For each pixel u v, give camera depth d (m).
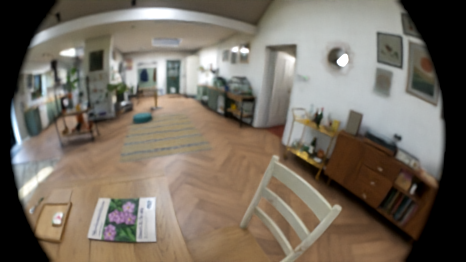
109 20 1.544
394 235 0.645
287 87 3.714
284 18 2.260
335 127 1.753
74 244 0.209
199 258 0.537
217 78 4.507
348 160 1.366
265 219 0.611
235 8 2.448
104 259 0.227
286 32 2.337
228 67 4.547
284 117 4.095
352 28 1.219
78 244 0.219
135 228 0.375
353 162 1.303
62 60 3.173
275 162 0.587
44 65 2.060
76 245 0.211
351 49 1.368
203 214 1.282
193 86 7.434
